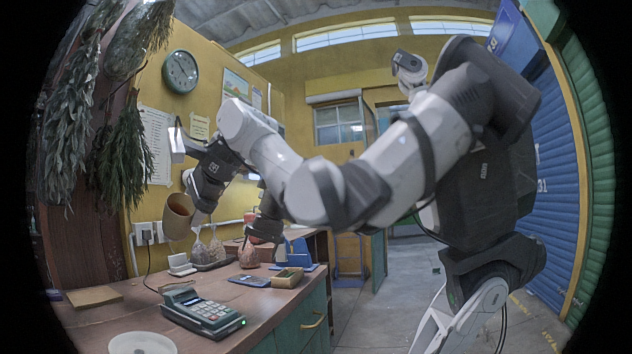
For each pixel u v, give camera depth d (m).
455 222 0.382
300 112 3.784
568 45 0.599
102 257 0.561
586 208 0.771
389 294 2.603
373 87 3.432
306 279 0.750
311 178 0.288
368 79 3.416
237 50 4.275
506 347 0.960
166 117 0.891
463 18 3.038
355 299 2.585
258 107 1.687
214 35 4.332
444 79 0.260
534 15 0.795
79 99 0.283
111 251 0.610
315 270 0.850
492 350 1.018
